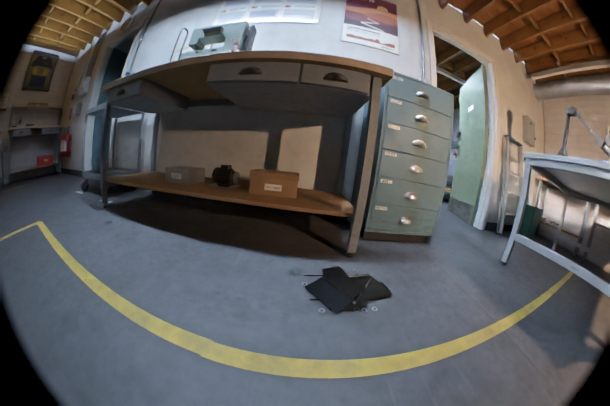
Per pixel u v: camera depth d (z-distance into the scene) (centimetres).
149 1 82.0
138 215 82.4
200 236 79.3
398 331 40.0
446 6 100.3
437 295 55.0
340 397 21.9
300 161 138.5
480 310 42.3
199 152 134.9
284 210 144.4
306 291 56.3
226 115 129.6
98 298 23.4
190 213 104.5
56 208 43.7
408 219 100.4
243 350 30.5
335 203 99.1
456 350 29.1
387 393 21.8
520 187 133.1
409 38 115.5
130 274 39.3
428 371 25.3
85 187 88.8
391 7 106.8
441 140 92.7
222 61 61.8
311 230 111.0
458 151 229.2
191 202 127.0
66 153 110.3
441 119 90.0
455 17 103.5
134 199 105.8
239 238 86.0
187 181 94.6
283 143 135.5
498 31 91.1
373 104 69.4
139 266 44.9
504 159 133.1
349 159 138.7
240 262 66.3
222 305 42.9
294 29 114.8
